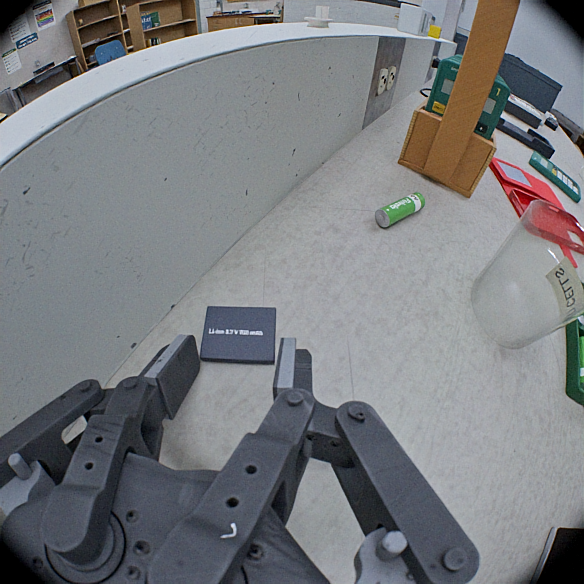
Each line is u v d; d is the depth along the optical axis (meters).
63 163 0.061
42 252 0.068
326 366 0.139
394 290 0.165
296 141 0.178
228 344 0.137
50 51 2.293
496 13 0.089
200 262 0.157
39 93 2.645
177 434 0.116
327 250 0.181
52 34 2.090
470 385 0.131
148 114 0.078
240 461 0.052
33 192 0.056
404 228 0.197
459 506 0.095
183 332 0.146
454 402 0.127
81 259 0.085
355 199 0.212
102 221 0.086
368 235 0.190
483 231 0.203
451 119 0.178
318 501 0.102
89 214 0.079
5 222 0.051
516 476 0.098
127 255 0.105
